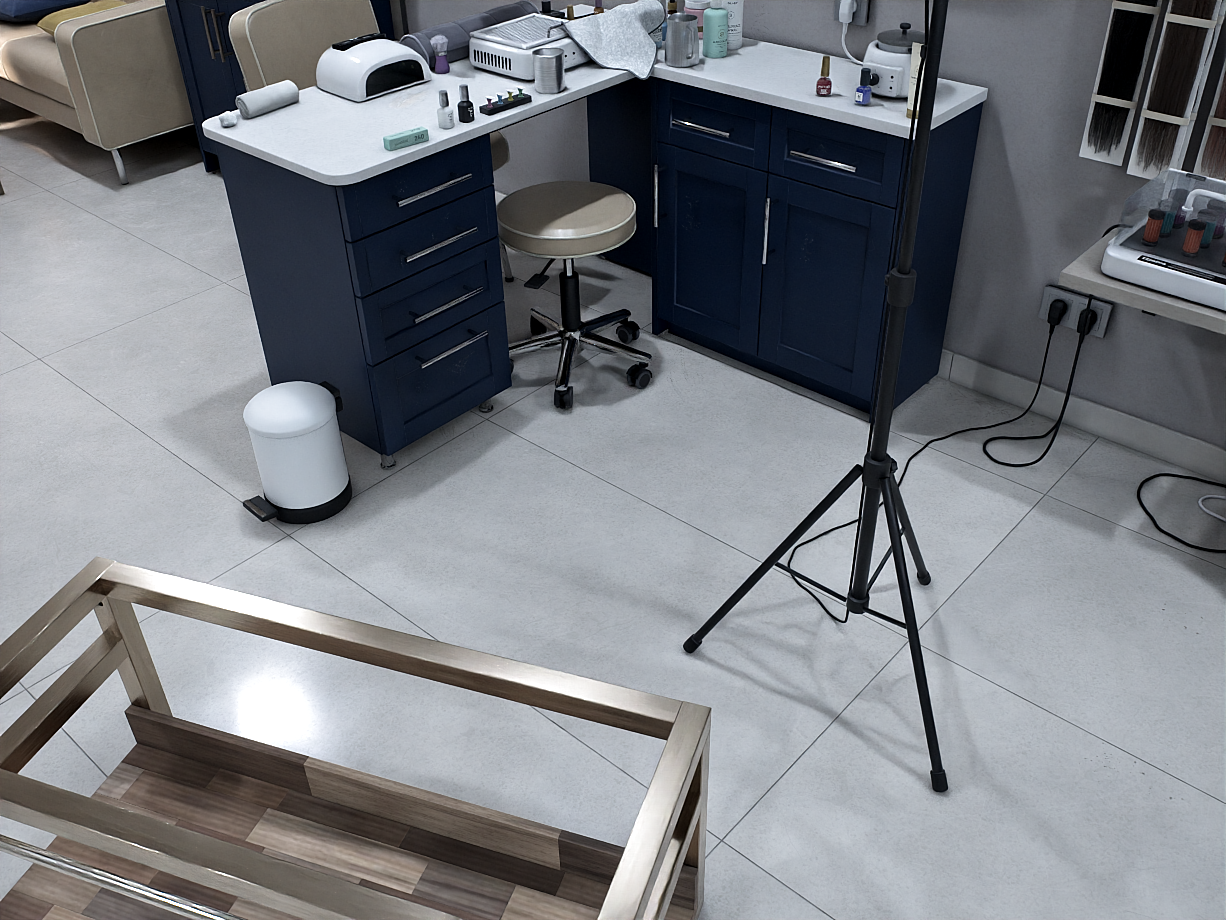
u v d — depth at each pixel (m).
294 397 2.441
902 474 2.612
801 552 2.405
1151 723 2.002
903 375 2.782
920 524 2.470
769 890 1.755
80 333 3.282
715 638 2.204
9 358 3.175
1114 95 2.311
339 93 2.577
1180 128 2.221
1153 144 2.265
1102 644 2.162
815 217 2.614
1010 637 2.184
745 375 2.993
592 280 3.466
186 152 4.472
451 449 2.752
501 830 1.714
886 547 2.411
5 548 2.488
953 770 1.932
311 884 1.287
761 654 2.166
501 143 3.217
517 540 2.464
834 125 2.461
